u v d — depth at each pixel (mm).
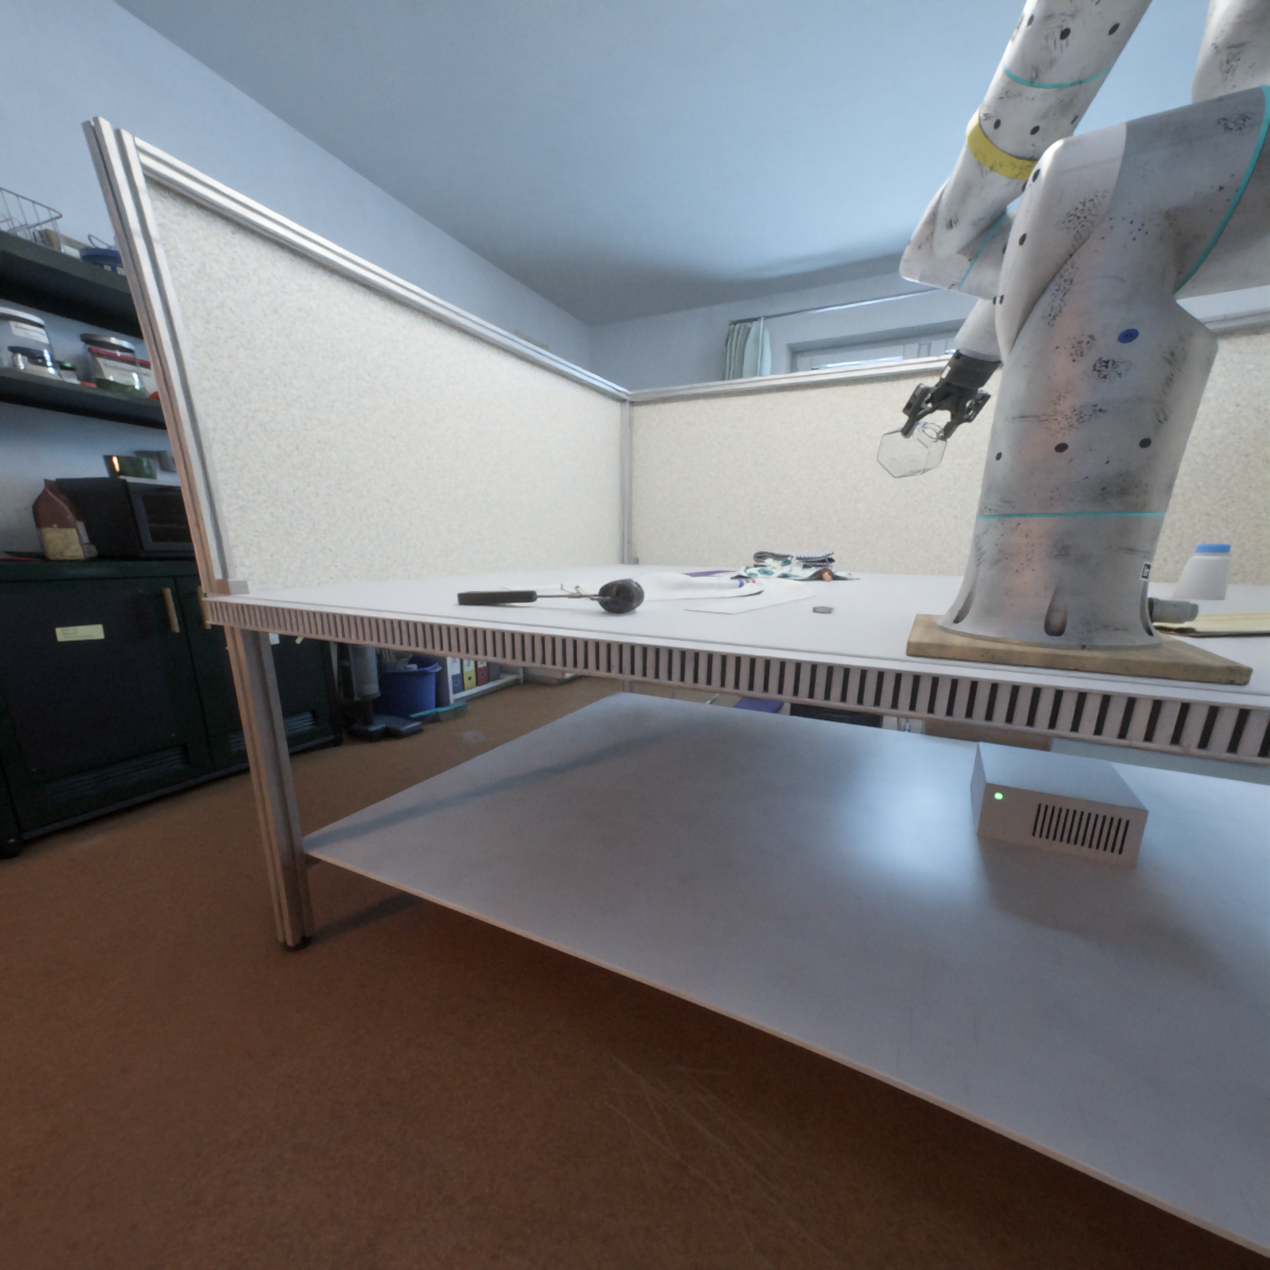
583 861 981
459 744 2058
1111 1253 648
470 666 2606
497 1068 815
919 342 3057
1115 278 390
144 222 747
